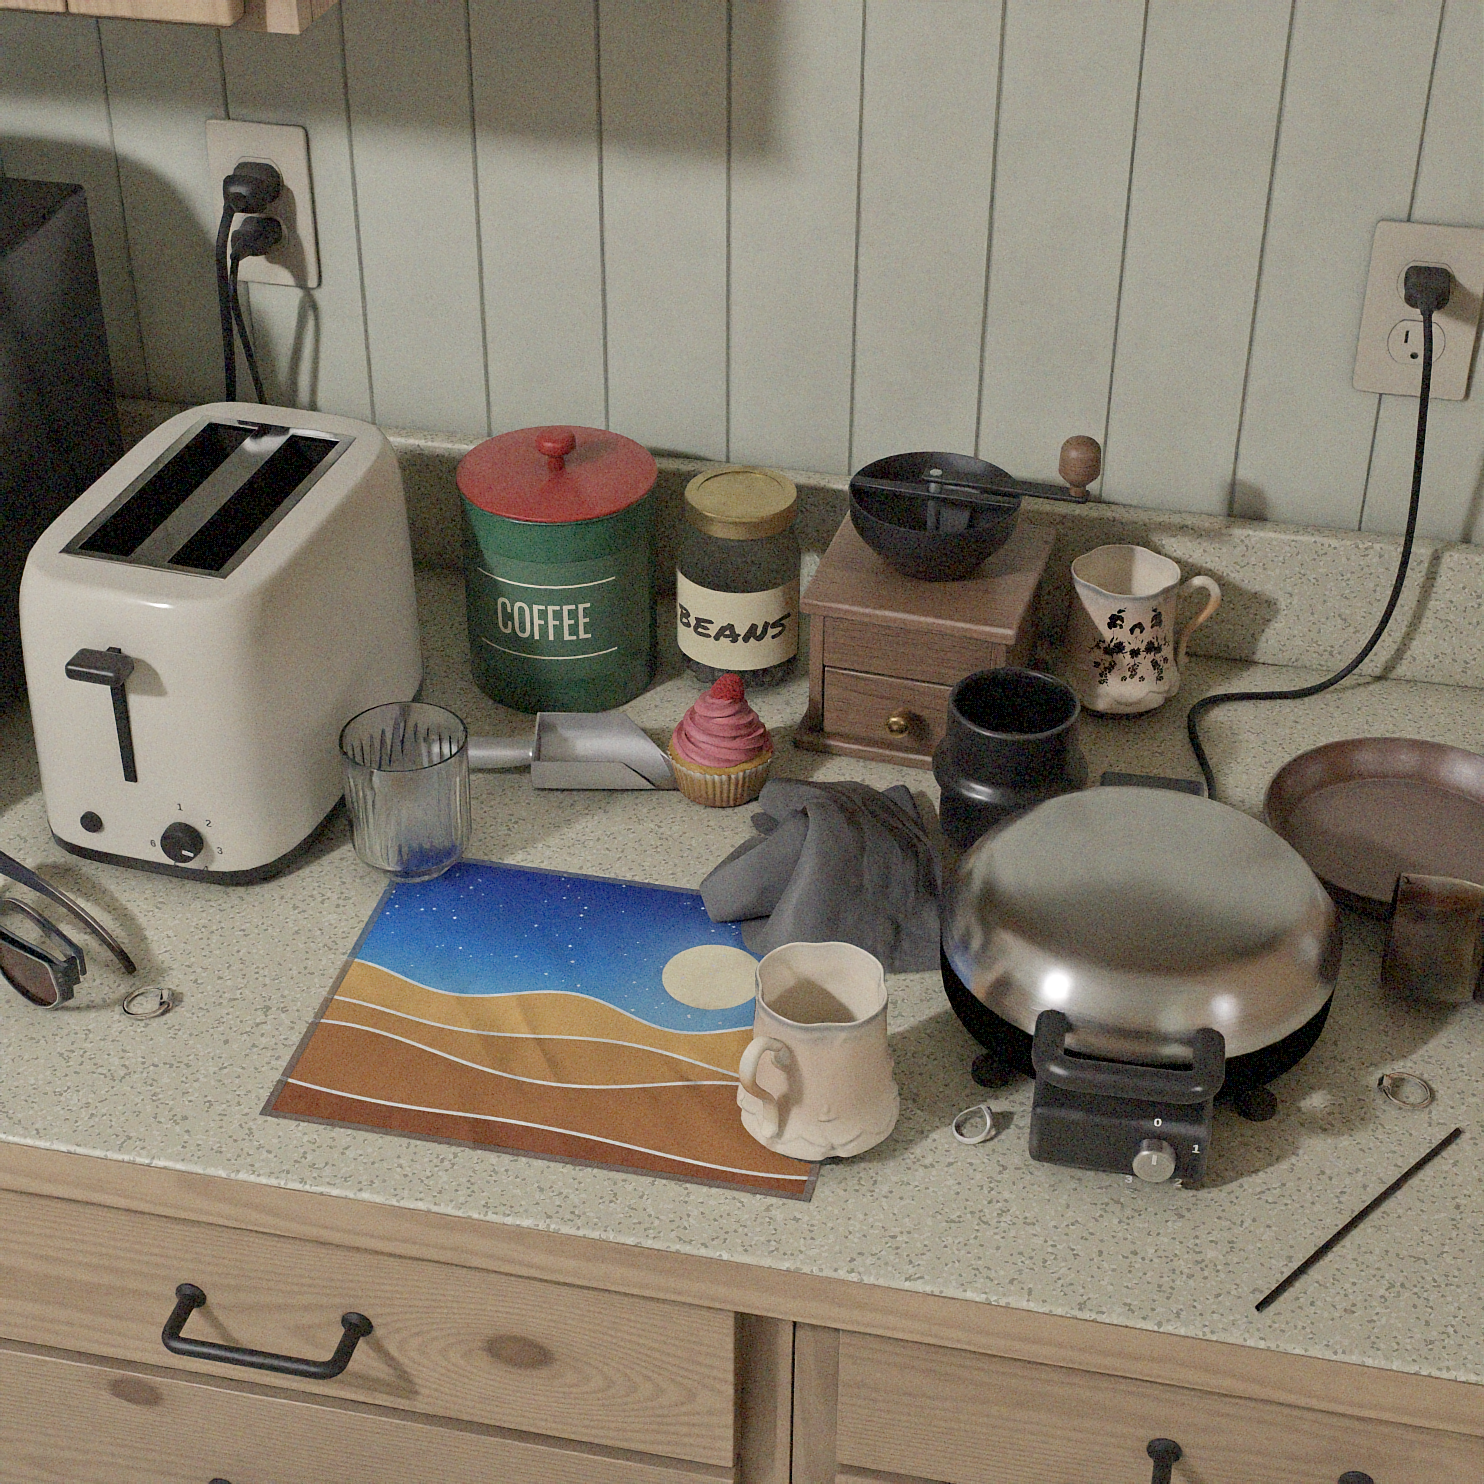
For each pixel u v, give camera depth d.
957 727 1.491
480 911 1.476
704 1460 1.373
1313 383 1.613
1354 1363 1.197
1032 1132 1.281
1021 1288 1.231
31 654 1.442
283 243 1.710
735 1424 1.356
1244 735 1.636
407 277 1.711
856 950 1.298
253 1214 1.304
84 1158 1.309
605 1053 1.372
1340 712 1.659
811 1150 1.282
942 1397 1.306
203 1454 1.465
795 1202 1.279
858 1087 1.275
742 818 1.556
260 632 1.418
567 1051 1.373
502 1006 1.404
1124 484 1.680
